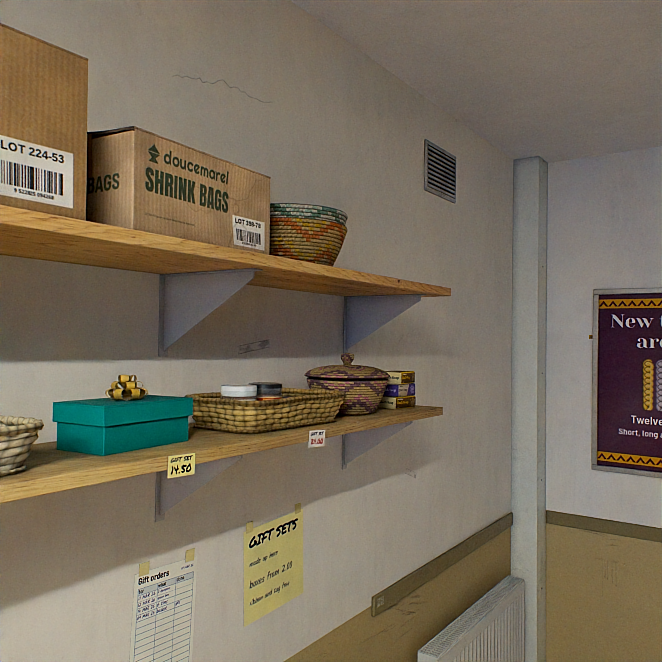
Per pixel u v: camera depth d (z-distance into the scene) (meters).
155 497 1.195
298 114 1.557
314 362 1.610
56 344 1.036
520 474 2.764
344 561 1.722
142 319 1.175
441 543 2.216
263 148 1.451
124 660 1.146
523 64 1.865
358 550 1.779
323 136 1.642
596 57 1.818
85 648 1.082
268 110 1.465
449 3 1.538
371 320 1.677
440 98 2.125
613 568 2.677
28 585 1.000
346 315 1.720
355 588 1.766
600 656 2.699
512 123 2.357
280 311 1.500
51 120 0.763
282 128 1.506
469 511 2.417
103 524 1.108
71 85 0.783
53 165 0.765
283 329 1.509
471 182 2.434
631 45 1.746
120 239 0.821
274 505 1.482
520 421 2.769
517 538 2.766
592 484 2.728
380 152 1.877
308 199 1.590
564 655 2.777
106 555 1.114
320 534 1.631
